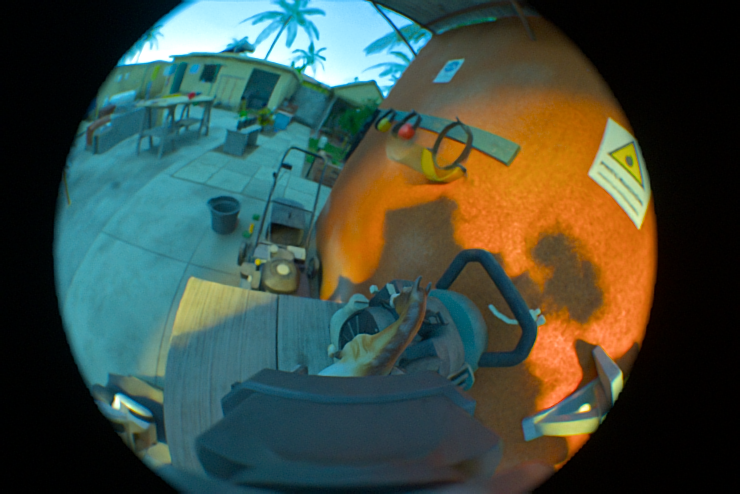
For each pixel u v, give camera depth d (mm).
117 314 355
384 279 775
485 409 250
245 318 307
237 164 2235
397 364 201
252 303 339
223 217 1196
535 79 193
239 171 2130
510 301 233
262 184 2194
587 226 157
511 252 342
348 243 1183
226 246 1273
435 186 624
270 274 948
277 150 3465
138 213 815
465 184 503
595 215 134
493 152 390
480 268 415
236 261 1242
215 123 3144
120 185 707
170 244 937
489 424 214
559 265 221
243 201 1763
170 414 86
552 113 192
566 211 211
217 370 204
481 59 383
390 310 271
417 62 891
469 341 262
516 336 274
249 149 2844
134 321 446
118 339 281
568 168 193
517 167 338
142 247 734
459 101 538
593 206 138
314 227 2111
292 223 1547
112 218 551
